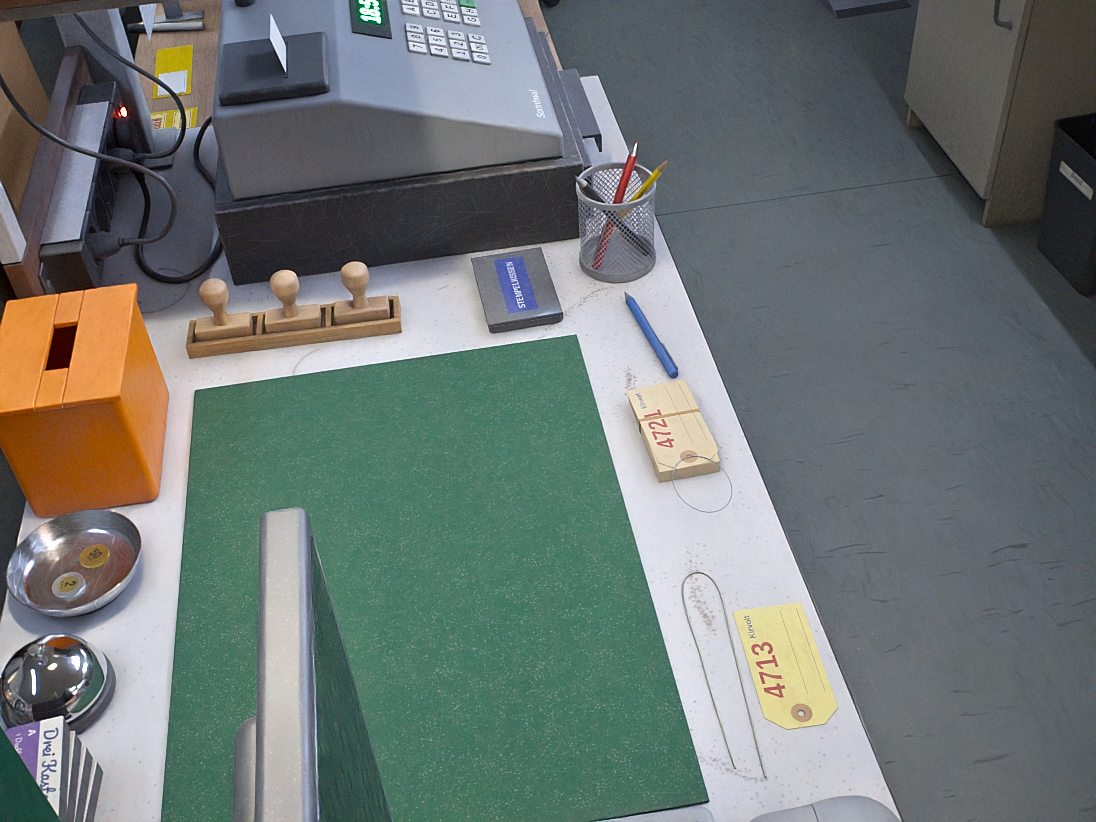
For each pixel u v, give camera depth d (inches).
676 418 43.71
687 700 35.75
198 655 37.82
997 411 97.11
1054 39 102.87
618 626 37.70
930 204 118.66
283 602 20.20
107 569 40.13
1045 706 77.34
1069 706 77.25
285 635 19.70
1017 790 73.26
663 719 35.19
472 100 50.39
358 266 47.58
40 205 46.22
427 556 40.23
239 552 40.84
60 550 40.87
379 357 48.07
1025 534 87.72
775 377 101.59
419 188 50.27
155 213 56.66
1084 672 79.01
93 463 41.28
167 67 80.36
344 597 39.17
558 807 33.36
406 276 51.90
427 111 48.74
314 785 17.93
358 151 49.24
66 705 35.46
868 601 84.17
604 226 50.46
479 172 50.56
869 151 126.29
